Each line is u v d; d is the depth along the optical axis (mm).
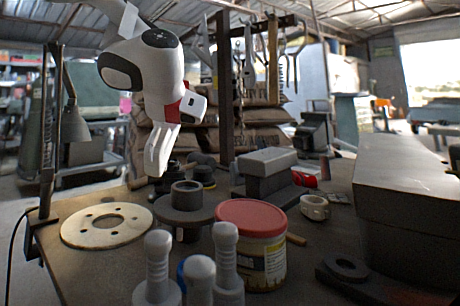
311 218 586
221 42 1076
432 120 6065
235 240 341
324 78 5168
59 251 469
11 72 6951
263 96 1695
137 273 412
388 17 10216
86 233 517
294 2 7498
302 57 5579
